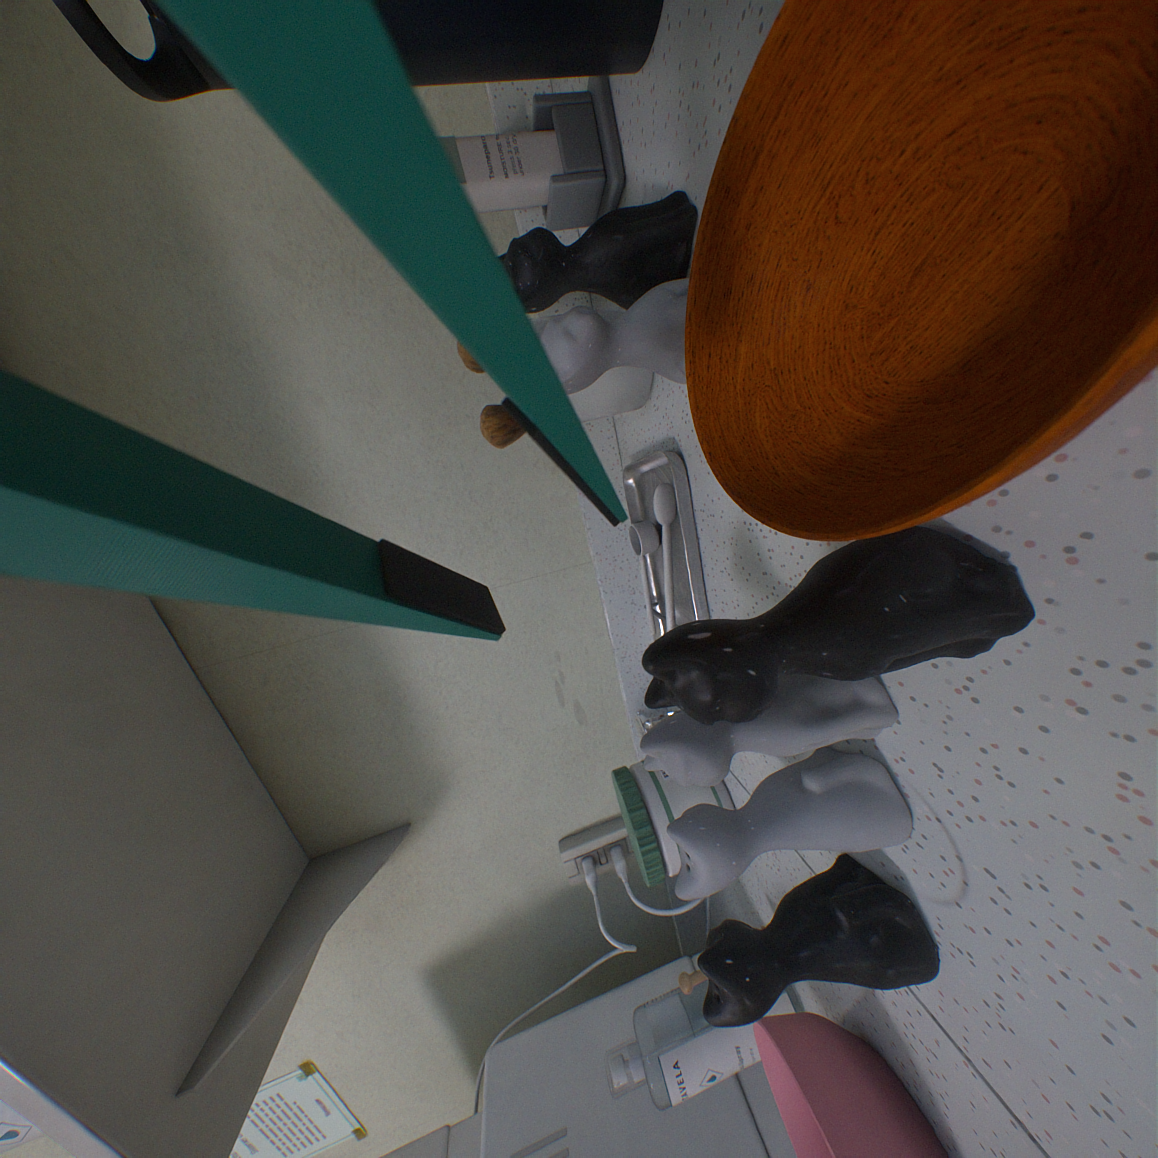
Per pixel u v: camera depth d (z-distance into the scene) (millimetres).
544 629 442
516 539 409
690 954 628
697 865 153
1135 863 93
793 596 114
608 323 157
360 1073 550
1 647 243
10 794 230
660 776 370
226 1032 296
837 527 98
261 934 362
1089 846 101
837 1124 190
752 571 219
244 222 299
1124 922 98
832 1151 182
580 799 516
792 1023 239
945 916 153
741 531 219
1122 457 78
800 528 108
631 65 188
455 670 430
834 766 164
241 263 305
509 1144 354
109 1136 231
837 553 121
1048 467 89
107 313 294
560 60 177
